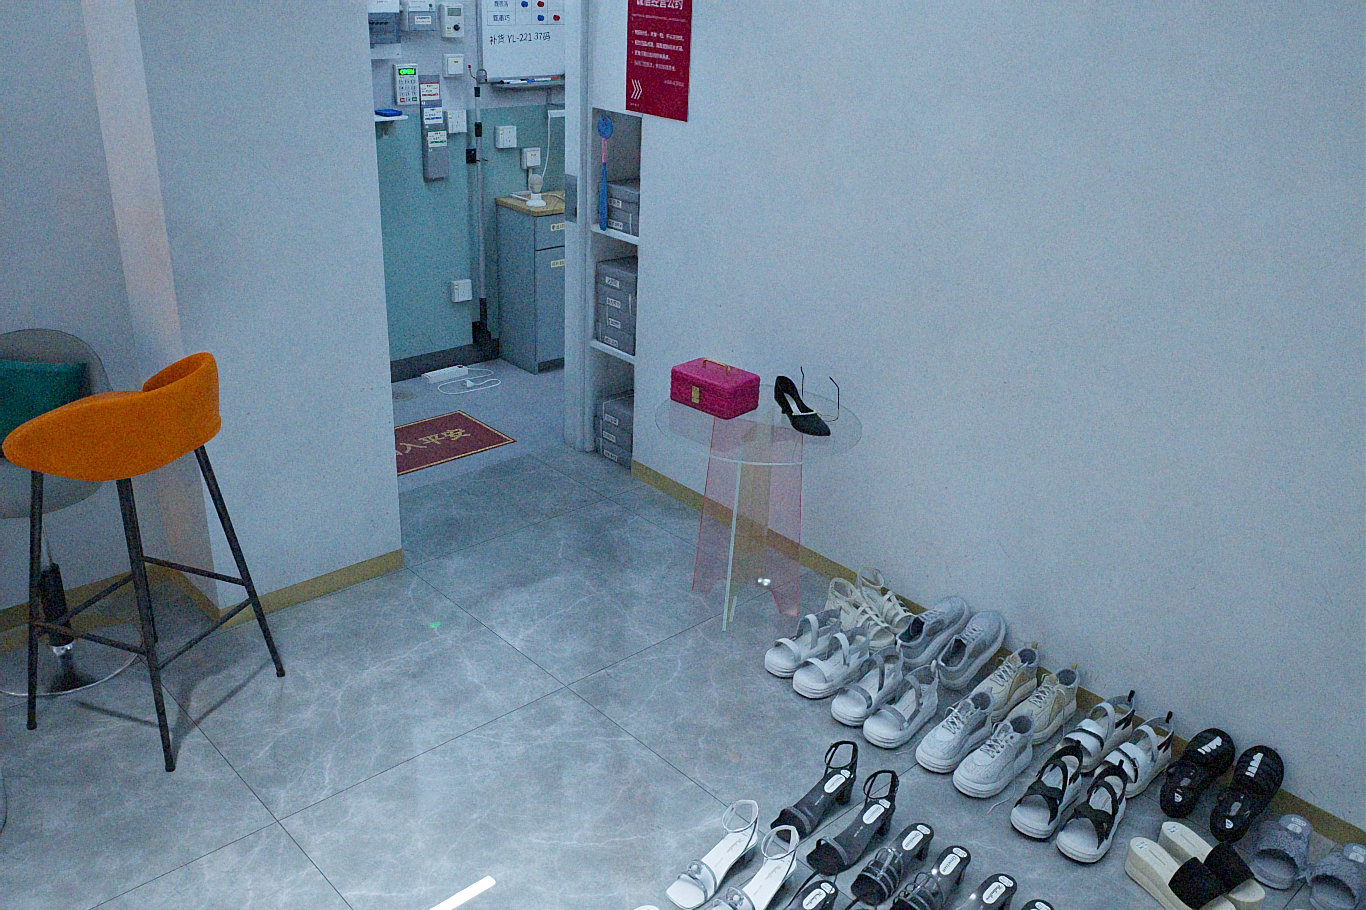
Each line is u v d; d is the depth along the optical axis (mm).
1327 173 2334
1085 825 2624
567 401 4447
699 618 3420
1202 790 2743
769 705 3048
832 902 2376
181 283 2852
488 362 5326
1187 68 2481
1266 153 2408
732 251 3621
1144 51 2538
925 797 2748
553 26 4978
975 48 2834
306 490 3286
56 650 3051
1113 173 2659
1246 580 2672
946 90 2923
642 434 4190
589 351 4304
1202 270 2566
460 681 3081
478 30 4738
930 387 3193
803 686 3067
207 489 3080
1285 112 2362
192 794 2640
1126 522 2859
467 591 3496
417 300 4982
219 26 2713
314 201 3016
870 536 3498
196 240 2842
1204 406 2641
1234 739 2794
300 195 2985
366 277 3192
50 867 2421
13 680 2965
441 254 4988
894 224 3144
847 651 3106
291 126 2909
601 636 3308
